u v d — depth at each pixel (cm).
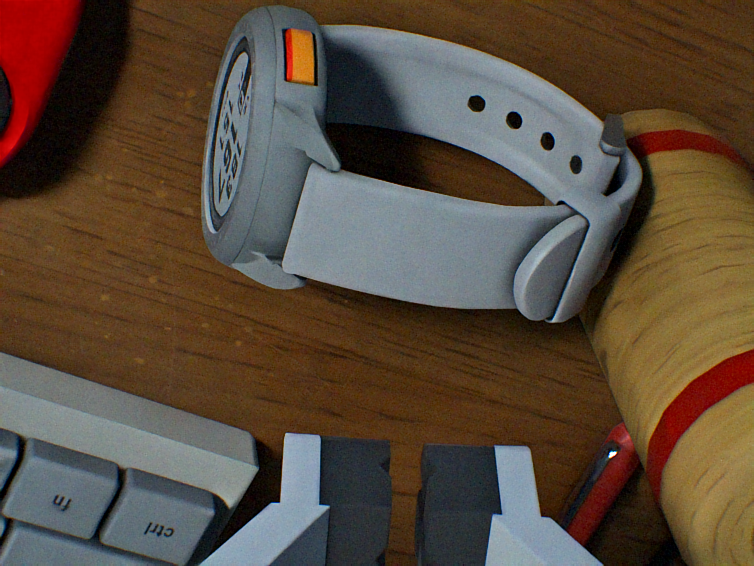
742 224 32.4
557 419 41.2
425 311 38.7
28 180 35.1
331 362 39.1
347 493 21.8
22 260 36.2
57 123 34.4
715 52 35.9
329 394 39.7
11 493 36.8
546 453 41.8
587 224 29.7
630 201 31.1
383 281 29.6
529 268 29.3
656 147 34.6
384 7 34.1
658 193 33.5
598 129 33.1
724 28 35.6
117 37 33.5
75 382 37.8
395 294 29.7
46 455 36.7
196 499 38.1
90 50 33.6
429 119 35.2
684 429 29.0
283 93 28.8
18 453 36.3
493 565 21.8
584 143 33.6
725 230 32.1
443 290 29.8
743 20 35.6
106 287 36.9
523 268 29.5
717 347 29.6
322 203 28.7
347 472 22.1
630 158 32.2
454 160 36.4
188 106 34.7
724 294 30.5
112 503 37.9
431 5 34.2
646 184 33.8
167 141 35.1
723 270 31.1
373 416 40.3
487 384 40.2
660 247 32.2
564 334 39.7
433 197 28.8
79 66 33.8
